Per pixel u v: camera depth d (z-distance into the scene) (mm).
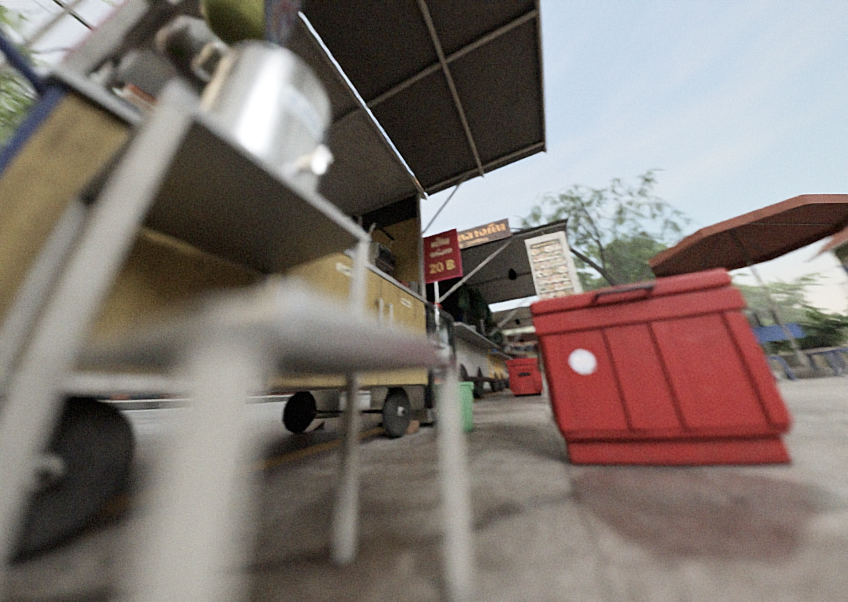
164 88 986
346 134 1700
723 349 676
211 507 95
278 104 515
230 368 113
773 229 3630
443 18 1186
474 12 1172
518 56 1364
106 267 212
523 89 1525
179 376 530
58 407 404
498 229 3287
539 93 1555
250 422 116
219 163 374
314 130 595
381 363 262
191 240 556
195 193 426
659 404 696
